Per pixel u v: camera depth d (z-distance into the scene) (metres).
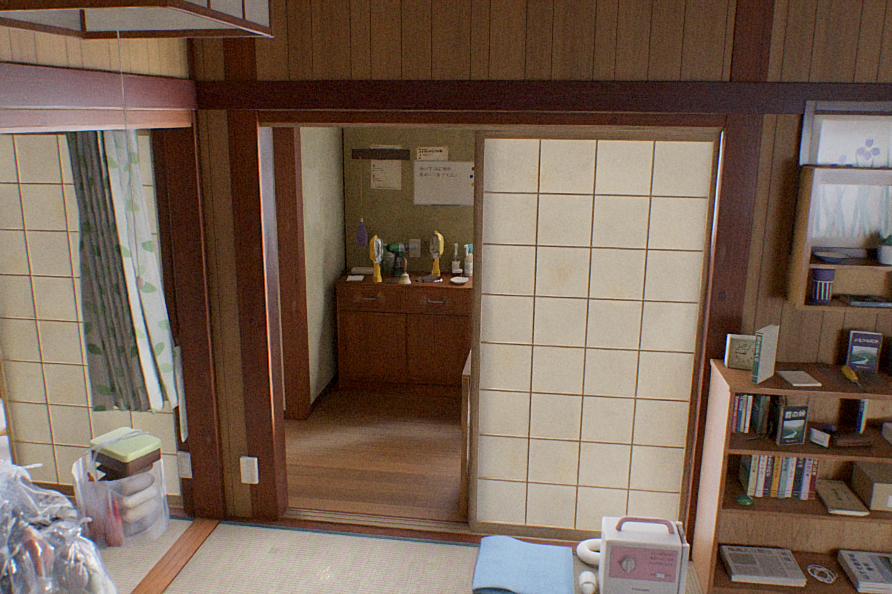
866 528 2.855
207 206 2.953
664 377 2.898
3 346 3.306
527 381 2.984
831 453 2.526
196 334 3.051
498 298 2.919
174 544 3.050
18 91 1.859
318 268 4.462
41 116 1.976
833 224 2.611
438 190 4.847
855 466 2.741
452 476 3.668
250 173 2.886
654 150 2.688
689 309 2.820
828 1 2.458
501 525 3.138
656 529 2.691
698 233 2.748
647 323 2.857
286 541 3.092
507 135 2.749
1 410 4.417
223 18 0.999
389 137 4.820
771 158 2.603
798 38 2.498
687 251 2.757
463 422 3.172
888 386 2.504
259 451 3.177
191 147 2.862
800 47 2.504
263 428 3.147
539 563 2.937
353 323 4.707
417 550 3.037
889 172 2.402
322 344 4.607
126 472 3.002
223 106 2.823
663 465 2.986
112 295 2.932
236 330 3.064
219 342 3.089
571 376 2.952
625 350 2.882
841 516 2.564
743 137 2.593
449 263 4.963
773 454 2.544
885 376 2.603
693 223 2.742
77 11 1.204
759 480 2.686
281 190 4.012
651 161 2.711
